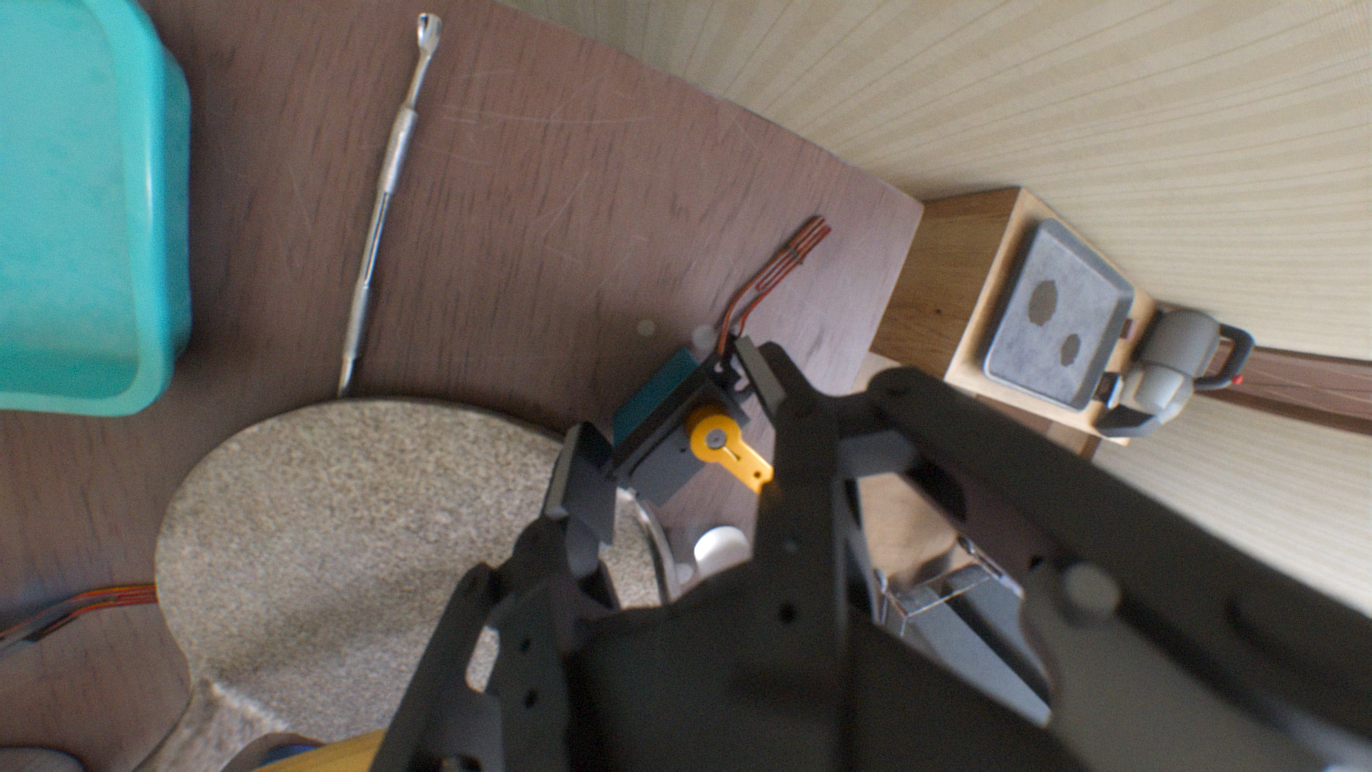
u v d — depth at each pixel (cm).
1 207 7.5
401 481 11.4
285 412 11.0
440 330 11.5
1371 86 16.9
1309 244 28.3
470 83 10.0
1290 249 29.8
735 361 13.3
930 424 5.5
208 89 8.2
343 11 8.6
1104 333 54.6
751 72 42.5
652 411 11.0
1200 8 16.2
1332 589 84.2
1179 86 20.9
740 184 12.5
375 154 9.9
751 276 13.5
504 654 5.3
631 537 14.1
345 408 10.4
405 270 10.9
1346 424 77.4
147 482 10.2
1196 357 50.1
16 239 7.7
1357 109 17.9
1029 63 25.8
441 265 11.1
